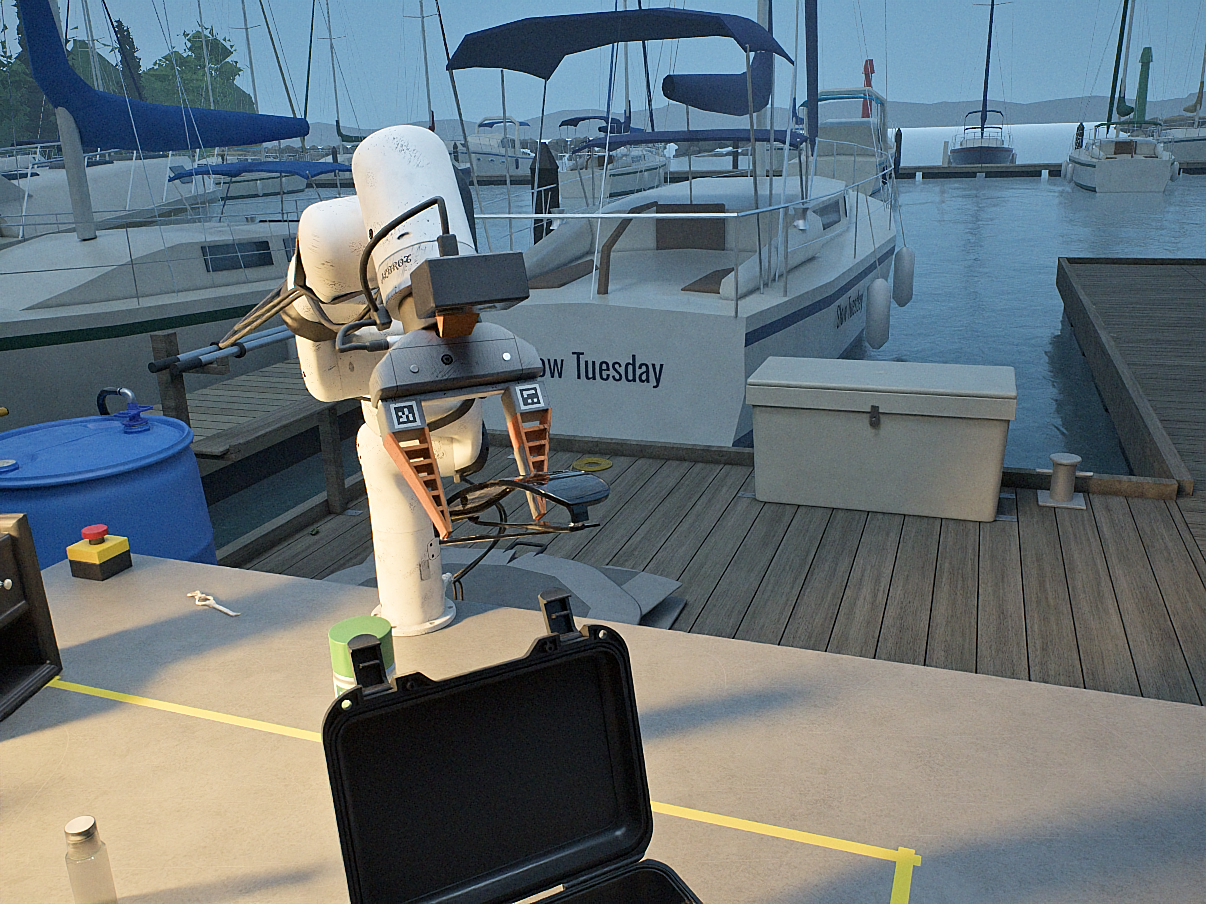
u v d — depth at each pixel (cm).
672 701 128.4
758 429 429.4
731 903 94.4
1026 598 342.8
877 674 133.1
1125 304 883.0
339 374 112.6
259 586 165.9
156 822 108.4
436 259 64.1
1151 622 323.7
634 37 762.7
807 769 113.8
